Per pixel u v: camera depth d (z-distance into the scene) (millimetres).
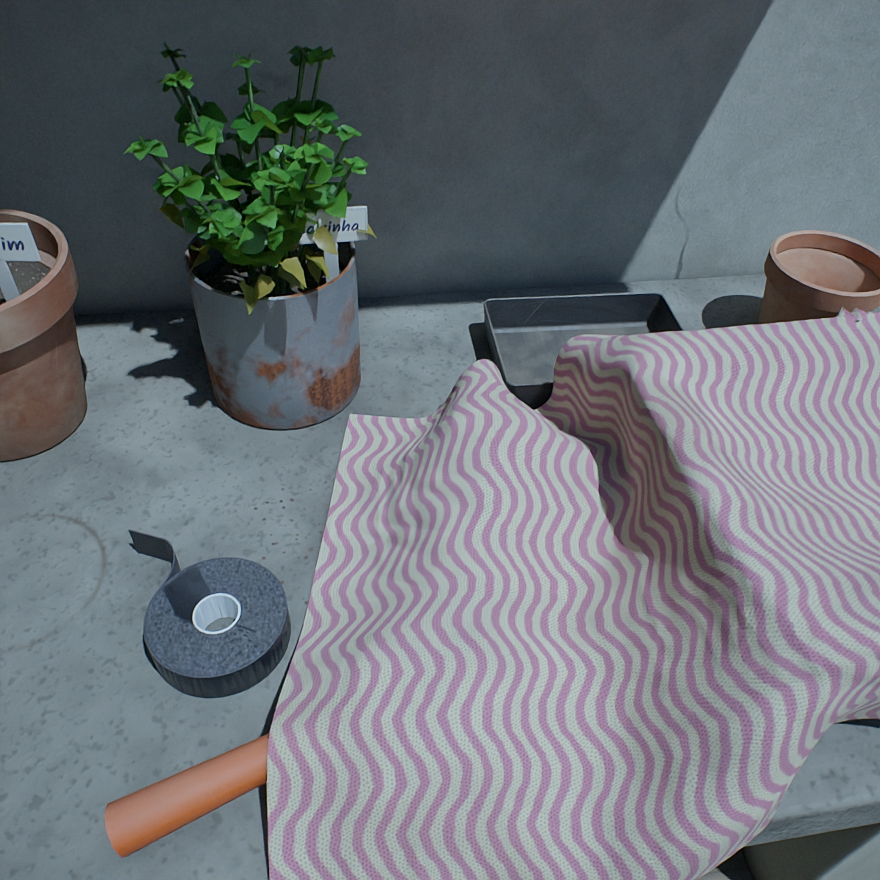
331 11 567
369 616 468
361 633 452
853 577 393
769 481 461
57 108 583
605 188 709
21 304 482
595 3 593
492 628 438
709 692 385
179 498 554
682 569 425
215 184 501
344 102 615
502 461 499
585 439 555
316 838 384
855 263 686
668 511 446
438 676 412
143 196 642
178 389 637
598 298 701
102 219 651
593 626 460
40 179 619
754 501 424
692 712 389
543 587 478
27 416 546
